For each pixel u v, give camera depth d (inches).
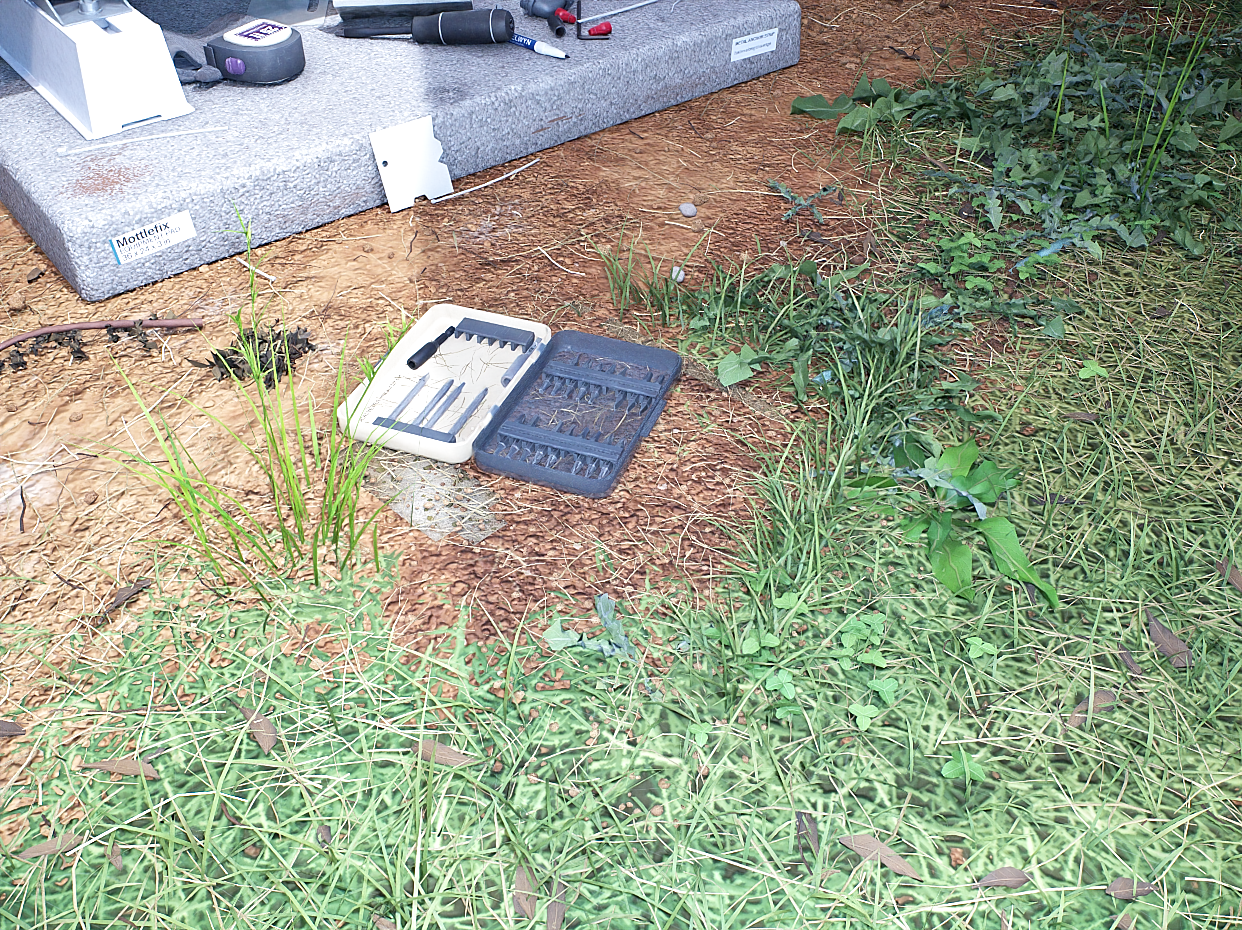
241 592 33.11
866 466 36.16
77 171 45.32
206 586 33.06
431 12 56.74
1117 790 28.20
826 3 67.00
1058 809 27.78
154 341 42.42
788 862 26.59
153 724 29.53
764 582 31.67
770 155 53.24
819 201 49.92
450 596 32.19
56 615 32.51
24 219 47.05
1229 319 42.12
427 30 53.97
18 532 34.90
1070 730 29.51
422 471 36.23
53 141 47.27
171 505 35.74
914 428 36.89
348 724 29.69
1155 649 31.46
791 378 40.56
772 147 53.80
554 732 29.01
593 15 57.46
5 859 26.88
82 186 44.36
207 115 49.06
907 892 26.21
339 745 29.22
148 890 26.27
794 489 34.74
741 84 59.24
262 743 29.02
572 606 31.87
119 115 47.44
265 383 40.13
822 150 53.57
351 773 28.62
